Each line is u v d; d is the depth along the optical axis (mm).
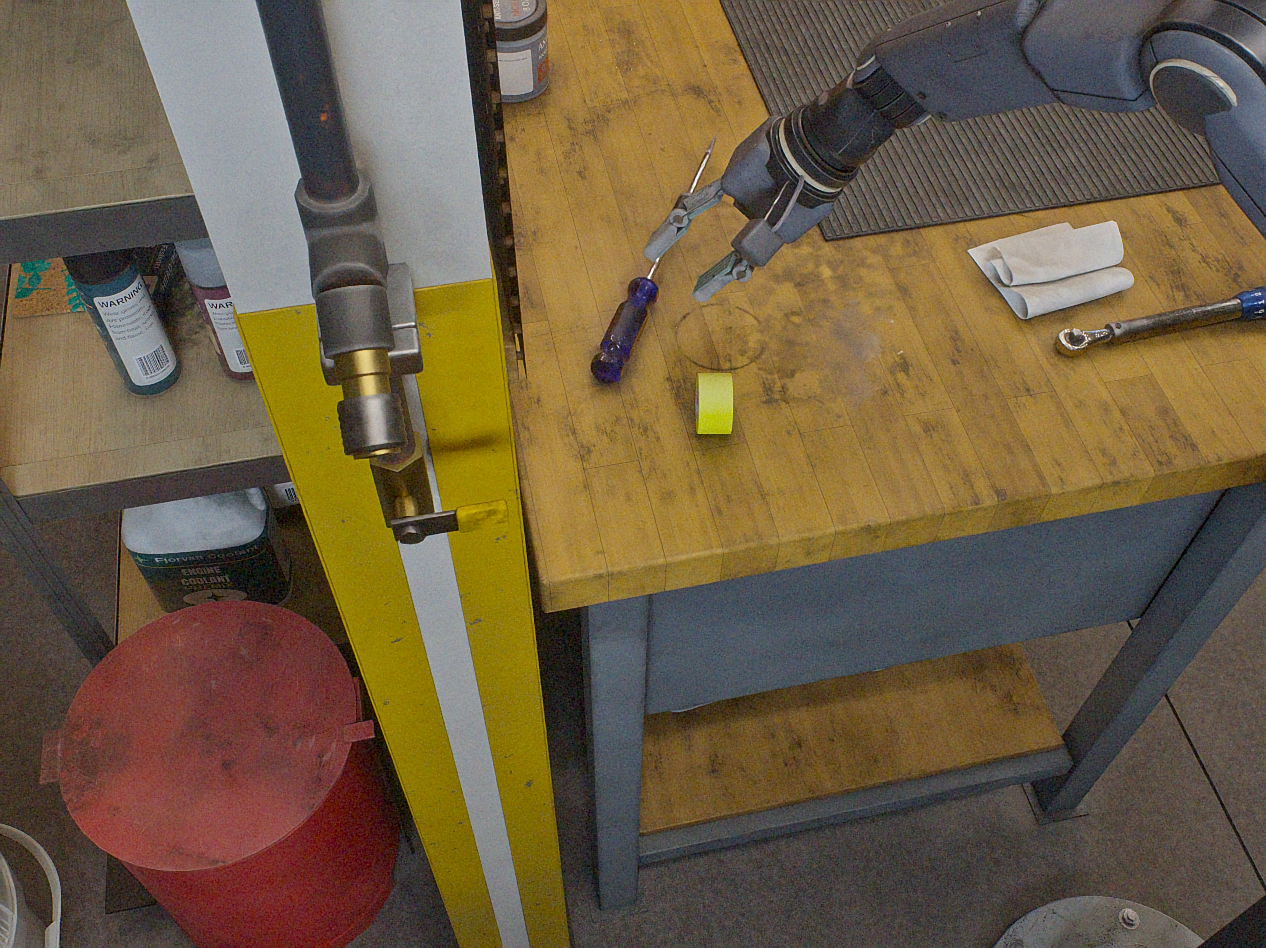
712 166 1136
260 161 518
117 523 1970
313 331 599
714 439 948
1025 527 1155
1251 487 1135
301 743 1316
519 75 1160
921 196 1110
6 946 1368
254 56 480
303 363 615
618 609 1002
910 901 1637
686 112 1181
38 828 1676
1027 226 1095
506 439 697
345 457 679
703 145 1153
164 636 1392
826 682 1627
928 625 1277
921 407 970
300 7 409
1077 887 1651
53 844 1663
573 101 1188
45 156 1099
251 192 530
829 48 1238
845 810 1543
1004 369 995
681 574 901
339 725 1334
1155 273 1062
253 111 499
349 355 470
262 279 569
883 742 1578
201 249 1268
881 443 948
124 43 1198
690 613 1146
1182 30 515
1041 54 597
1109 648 1865
